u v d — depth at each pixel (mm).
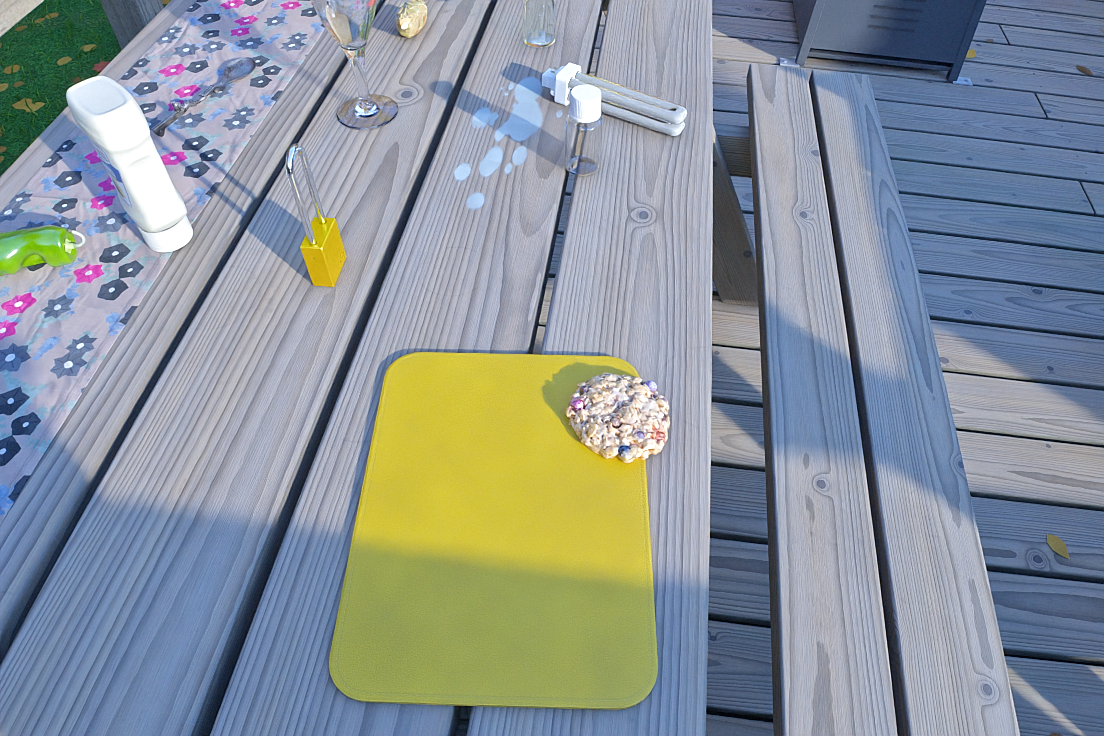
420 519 484
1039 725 1085
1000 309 1621
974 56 2308
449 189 700
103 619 443
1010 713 690
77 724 405
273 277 626
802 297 1030
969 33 2092
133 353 574
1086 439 1409
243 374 562
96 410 540
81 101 536
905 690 705
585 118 665
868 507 829
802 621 748
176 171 714
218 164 721
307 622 445
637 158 734
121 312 600
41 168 721
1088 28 2463
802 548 797
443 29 892
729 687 1124
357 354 575
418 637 437
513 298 613
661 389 557
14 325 590
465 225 669
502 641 436
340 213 678
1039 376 1504
